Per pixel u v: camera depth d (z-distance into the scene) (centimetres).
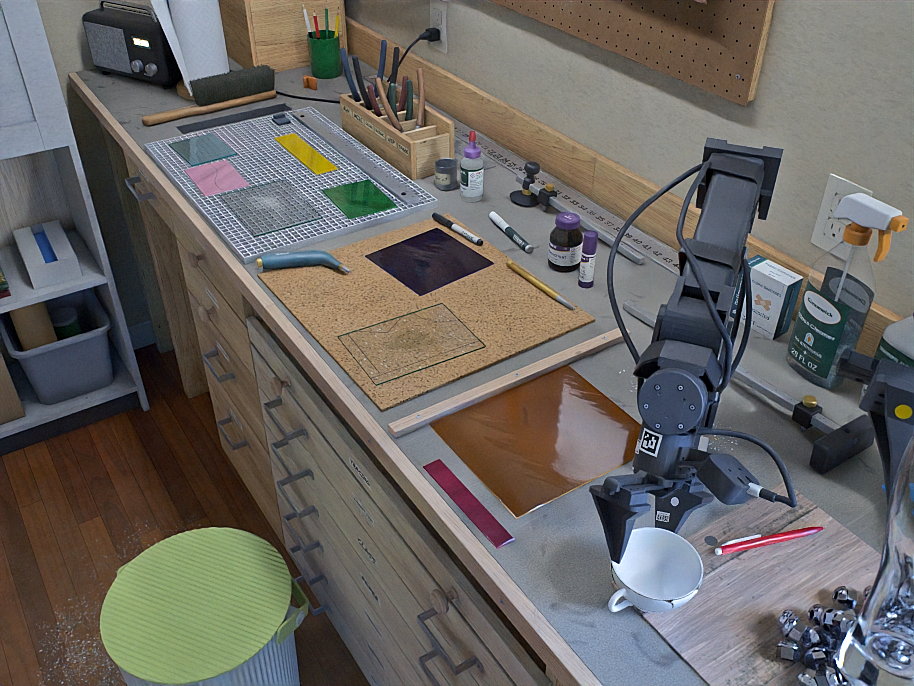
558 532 102.5
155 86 218.6
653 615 93.0
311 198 167.6
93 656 190.9
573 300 141.8
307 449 155.6
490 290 143.0
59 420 245.0
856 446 110.8
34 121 197.0
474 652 116.6
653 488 89.7
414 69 211.3
